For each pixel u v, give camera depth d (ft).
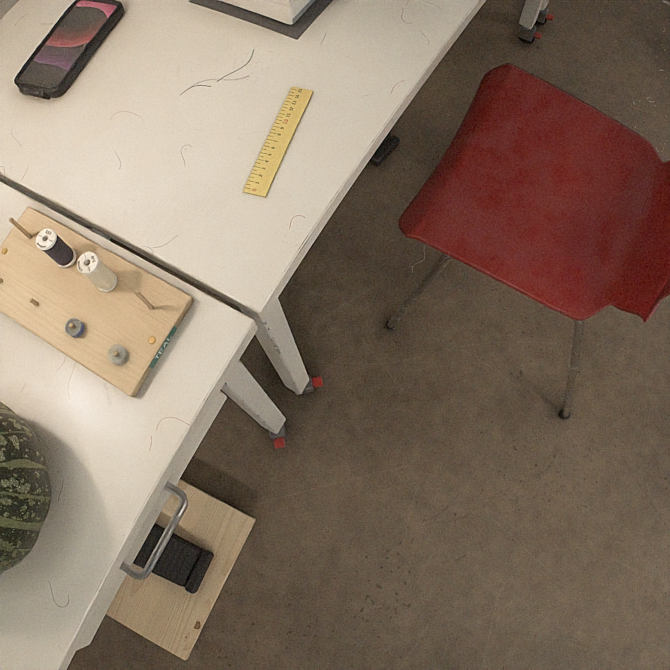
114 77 2.284
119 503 1.976
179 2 2.371
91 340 2.027
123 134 2.231
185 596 3.950
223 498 4.372
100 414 2.028
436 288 4.714
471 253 3.127
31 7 2.365
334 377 4.561
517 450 4.512
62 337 2.025
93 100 2.260
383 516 4.393
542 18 5.129
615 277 3.169
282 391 4.528
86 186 2.184
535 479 4.478
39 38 2.326
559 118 3.338
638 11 5.389
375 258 4.741
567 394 4.160
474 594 4.313
